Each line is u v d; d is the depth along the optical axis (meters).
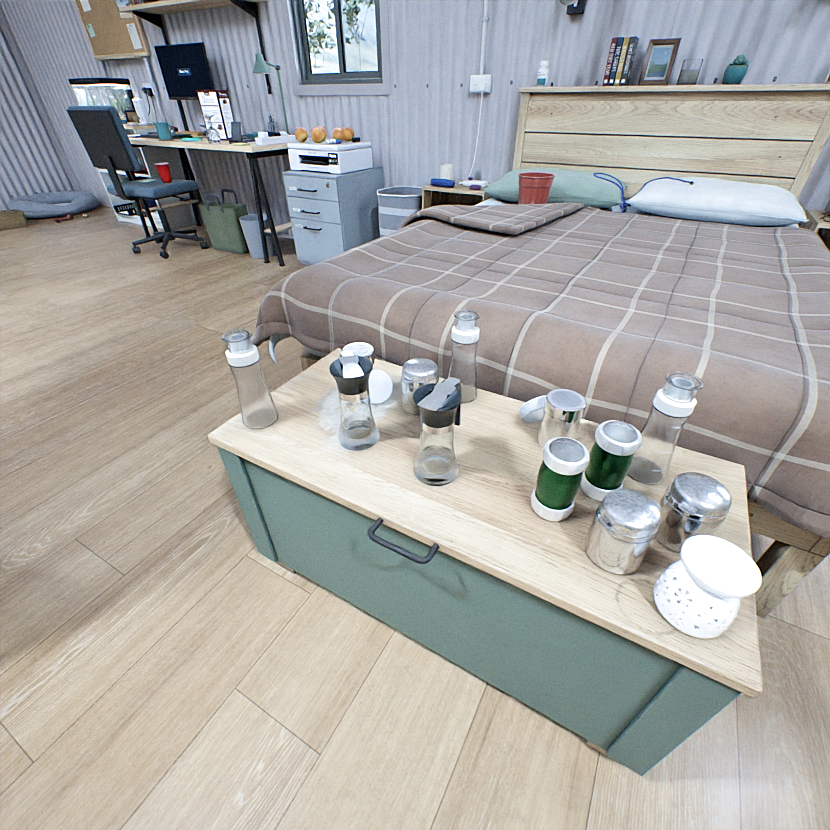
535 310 0.960
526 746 0.792
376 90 2.673
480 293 1.079
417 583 0.748
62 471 1.378
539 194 1.846
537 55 2.200
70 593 1.038
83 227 3.992
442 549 0.625
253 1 2.714
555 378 0.861
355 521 0.738
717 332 0.900
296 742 0.798
